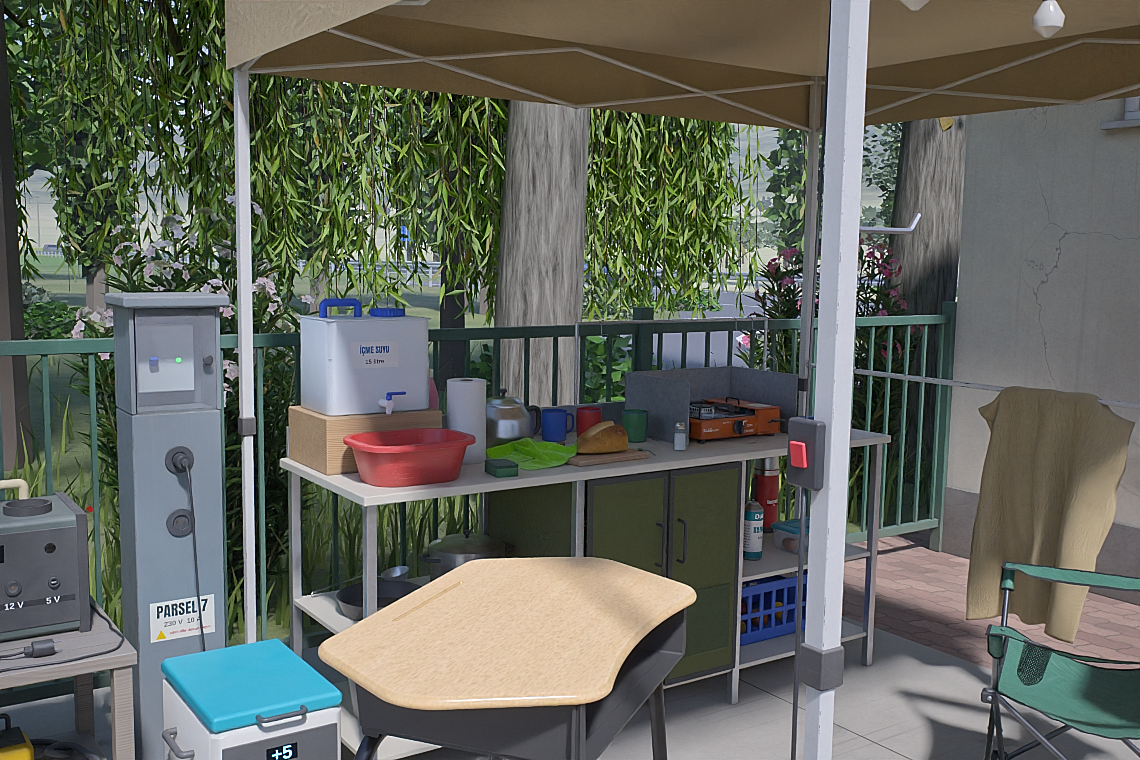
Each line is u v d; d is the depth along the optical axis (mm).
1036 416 3434
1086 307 4673
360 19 3153
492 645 1799
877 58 3839
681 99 3825
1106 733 2566
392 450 2729
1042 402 3408
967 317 5155
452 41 3320
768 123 4063
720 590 3372
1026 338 4911
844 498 1302
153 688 2822
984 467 3571
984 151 5036
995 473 3543
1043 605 3459
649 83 3740
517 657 1747
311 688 2530
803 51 3886
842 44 1238
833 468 1286
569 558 2318
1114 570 4618
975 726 3344
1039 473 3397
